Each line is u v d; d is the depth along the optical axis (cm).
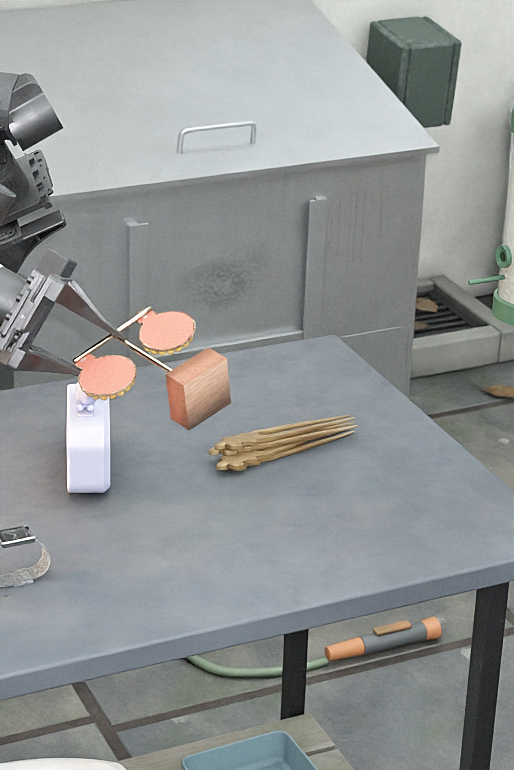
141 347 335.5
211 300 339.5
